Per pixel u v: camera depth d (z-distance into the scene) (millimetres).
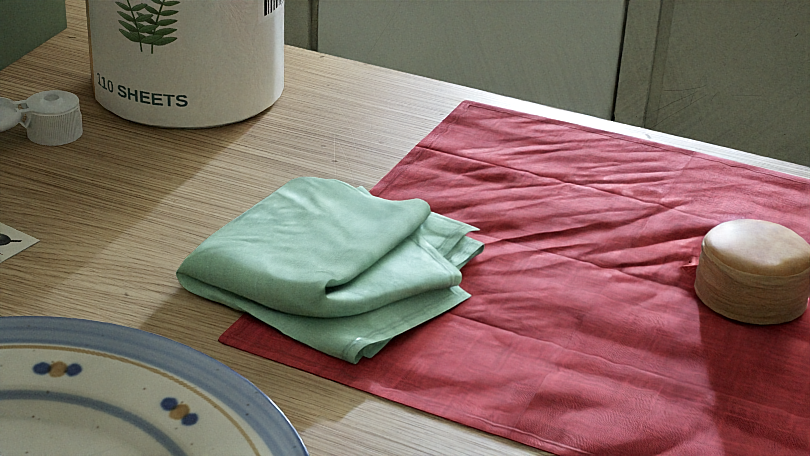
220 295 721
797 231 813
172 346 649
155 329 704
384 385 671
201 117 883
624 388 677
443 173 853
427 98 944
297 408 655
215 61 868
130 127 890
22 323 659
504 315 725
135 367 640
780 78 2380
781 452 641
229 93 883
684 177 863
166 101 876
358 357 688
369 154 873
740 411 665
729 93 2430
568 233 799
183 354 645
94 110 908
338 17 2699
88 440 613
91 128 886
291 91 945
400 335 707
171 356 644
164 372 637
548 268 766
